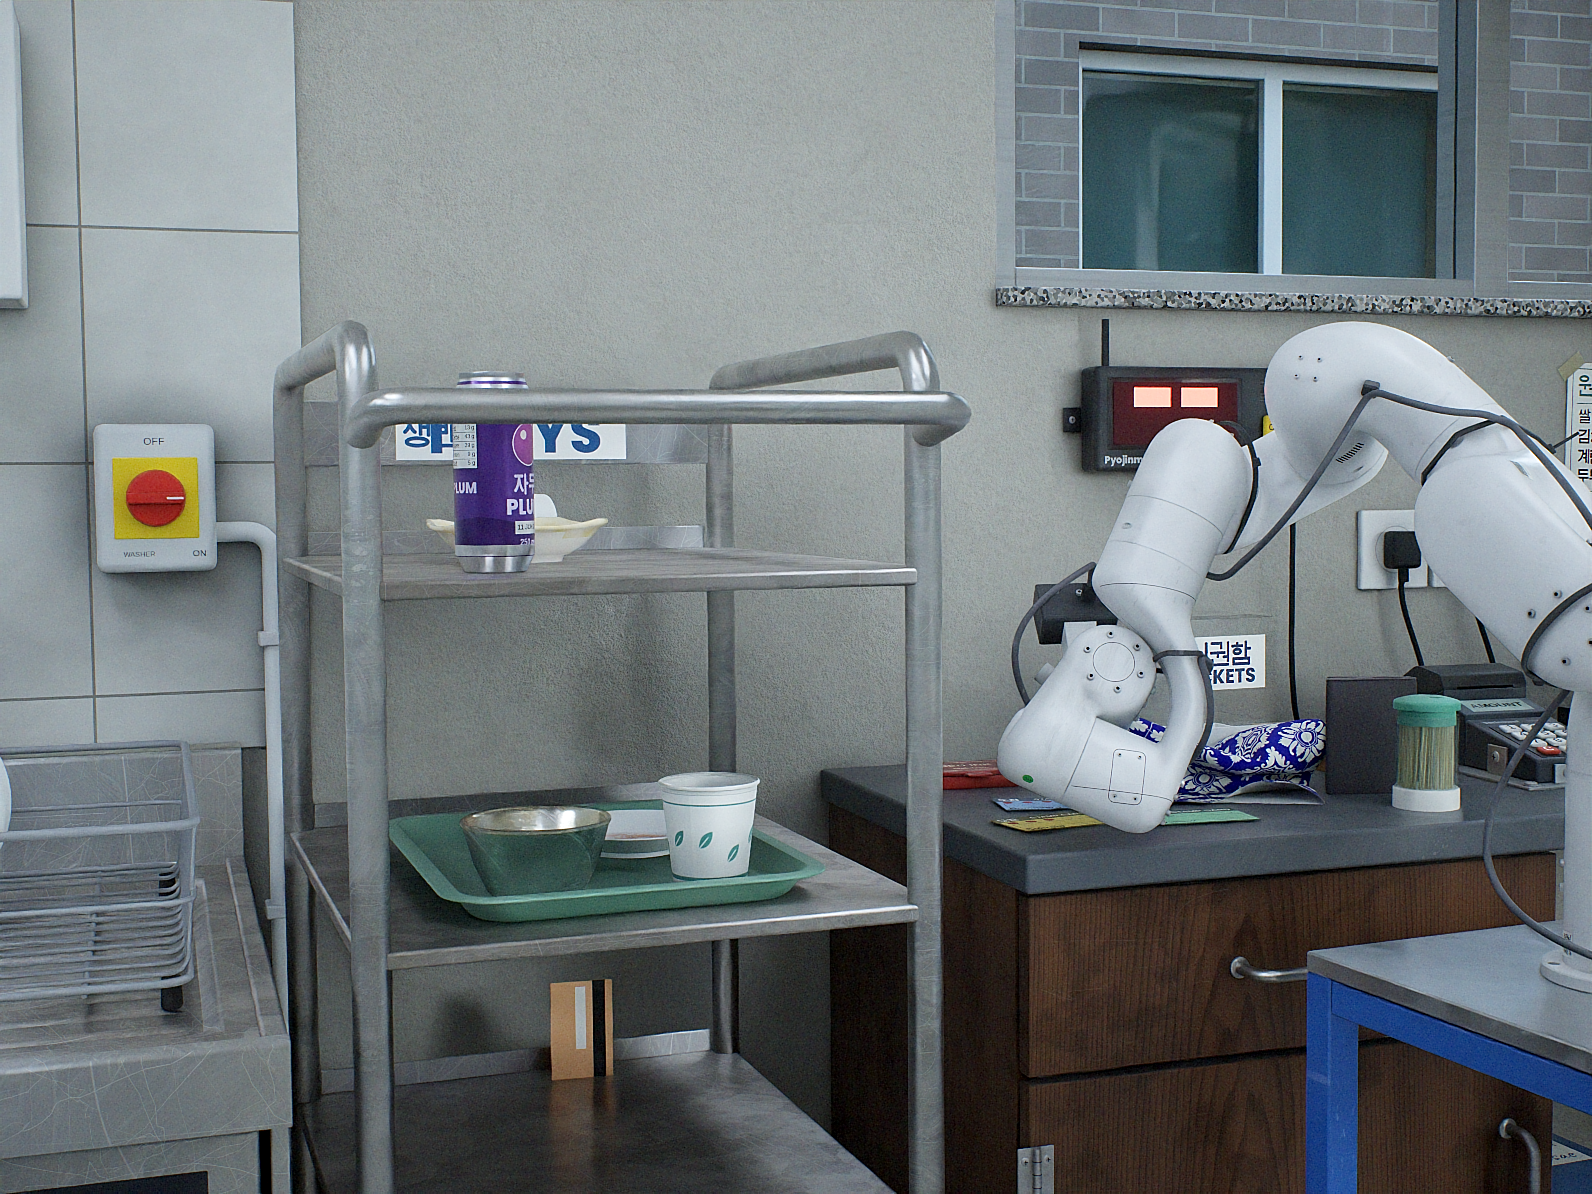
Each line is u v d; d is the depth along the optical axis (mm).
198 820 1294
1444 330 2201
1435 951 1519
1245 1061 1605
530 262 1871
